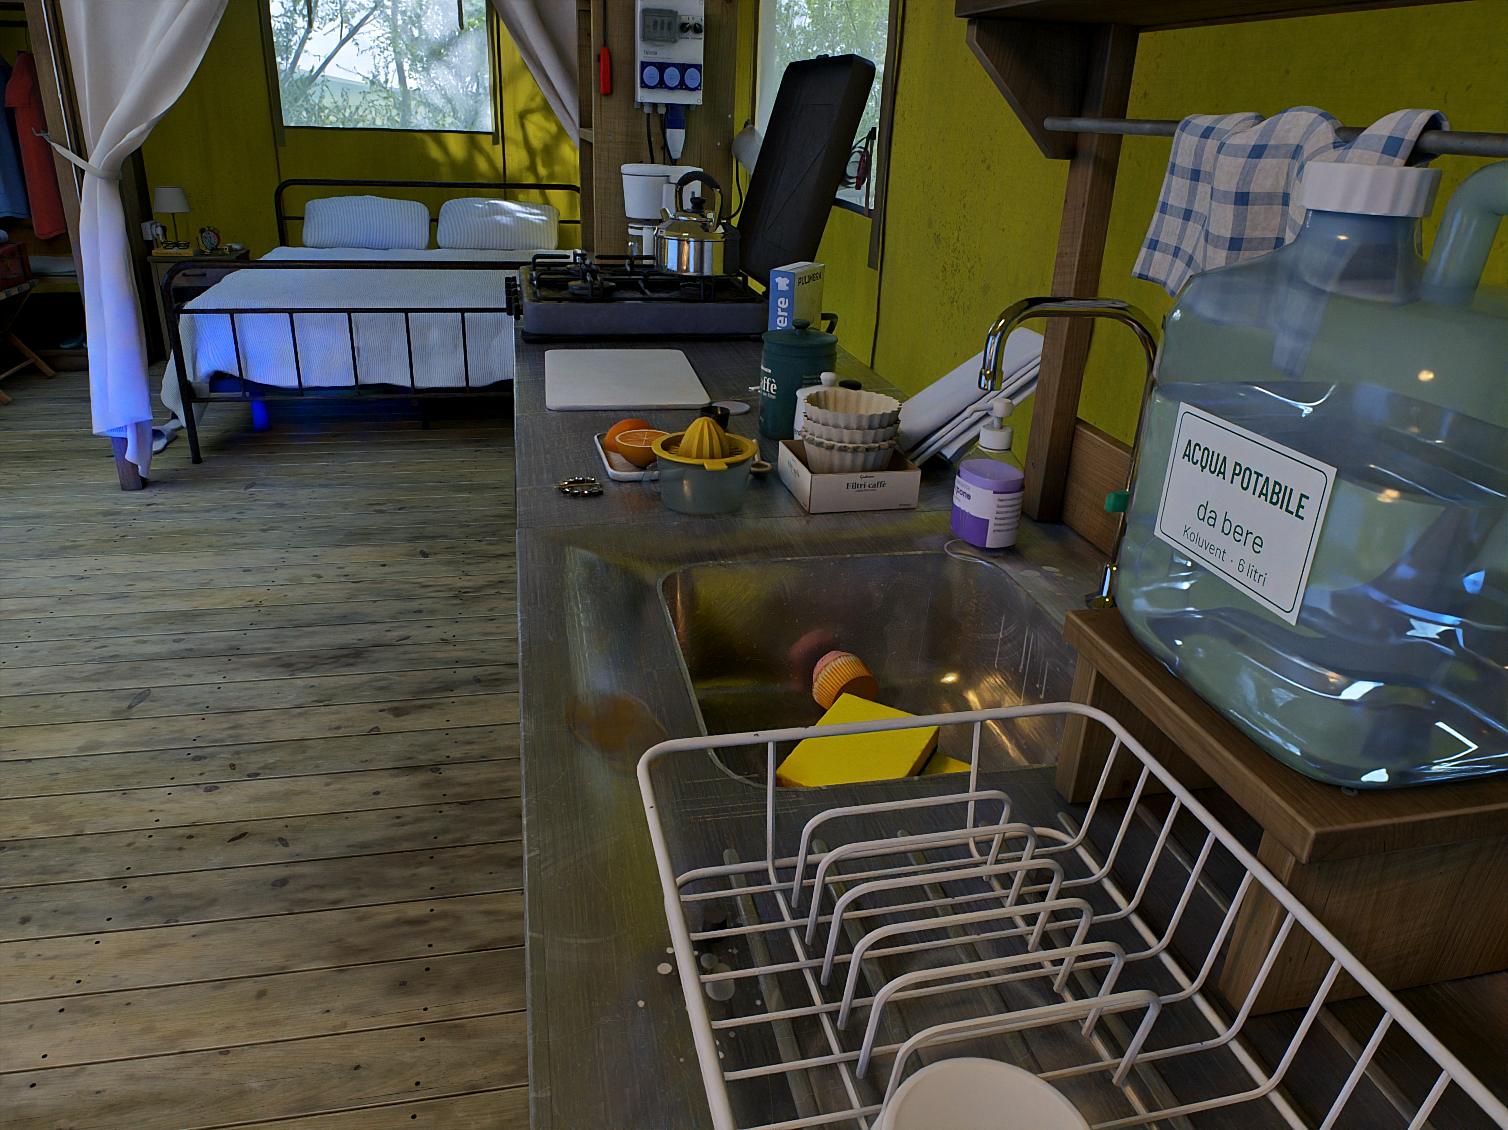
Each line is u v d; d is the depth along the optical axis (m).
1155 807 0.662
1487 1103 0.349
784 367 1.325
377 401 4.691
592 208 3.402
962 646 1.069
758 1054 0.475
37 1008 1.530
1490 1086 0.470
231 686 2.403
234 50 5.131
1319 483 0.434
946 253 1.626
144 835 1.905
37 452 3.881
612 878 0.581
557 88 3.322
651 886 0.576
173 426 4.197
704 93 2.755
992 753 0.977
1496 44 0.696
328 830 1.945
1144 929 0.531
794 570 1.013
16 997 1.546
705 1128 0.439
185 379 3.708
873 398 1.196
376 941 1.693
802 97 2.226
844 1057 0.452
